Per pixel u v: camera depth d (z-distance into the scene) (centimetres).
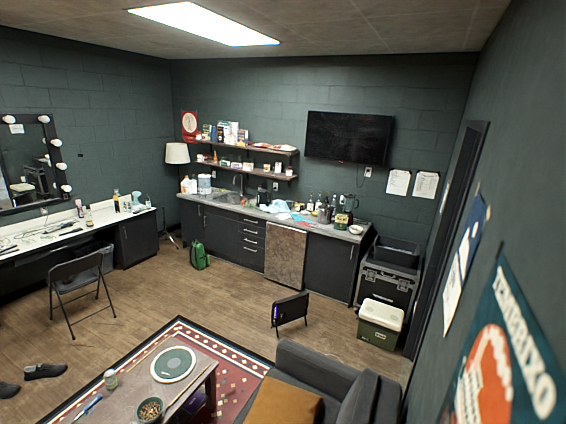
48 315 300.3
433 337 127.7
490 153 102.5
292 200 397.6
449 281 119.0
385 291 297.7
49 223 333.0
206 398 210.8
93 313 286.1
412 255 285.3
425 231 326.0
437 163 300.5
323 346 281.4
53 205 334.3
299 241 337.9
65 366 240.4
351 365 262.3
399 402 152.6
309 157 357.5
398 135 310.4
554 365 33.9
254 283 373.9
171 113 452.1
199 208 407.6
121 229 360.4
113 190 395.1
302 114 354.7
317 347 279.8
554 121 52.3
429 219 320.3
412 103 295.4
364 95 314.9
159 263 406.7
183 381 191.0
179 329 291.2
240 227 381.0
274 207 371.7
